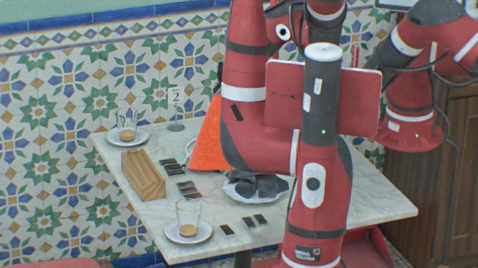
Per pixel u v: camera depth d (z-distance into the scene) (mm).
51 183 3994
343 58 4208
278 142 2832
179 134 3623
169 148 3545
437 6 2969
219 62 3254
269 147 2836
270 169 2864
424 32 3012
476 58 2961
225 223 3190
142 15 3843
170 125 3662
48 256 4112
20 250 4061
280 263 3012
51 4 3721
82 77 3868
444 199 4121
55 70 3822
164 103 4021
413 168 4245
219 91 3303
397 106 3543
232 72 2828
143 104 3993
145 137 3566
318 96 2686
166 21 3892
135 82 3946
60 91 3860
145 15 3847
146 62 3930
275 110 2785
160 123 3682
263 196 3277
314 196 2786
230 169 3394
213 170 3436
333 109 2710
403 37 3060
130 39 3872
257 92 2838
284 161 2837
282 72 2739
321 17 2886
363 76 2703
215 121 3340
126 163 3367
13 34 3717
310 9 2888
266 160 2846
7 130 3851
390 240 4492
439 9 2967
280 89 2758
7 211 3978
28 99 3831
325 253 2845
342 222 2845
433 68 3385
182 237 3116
